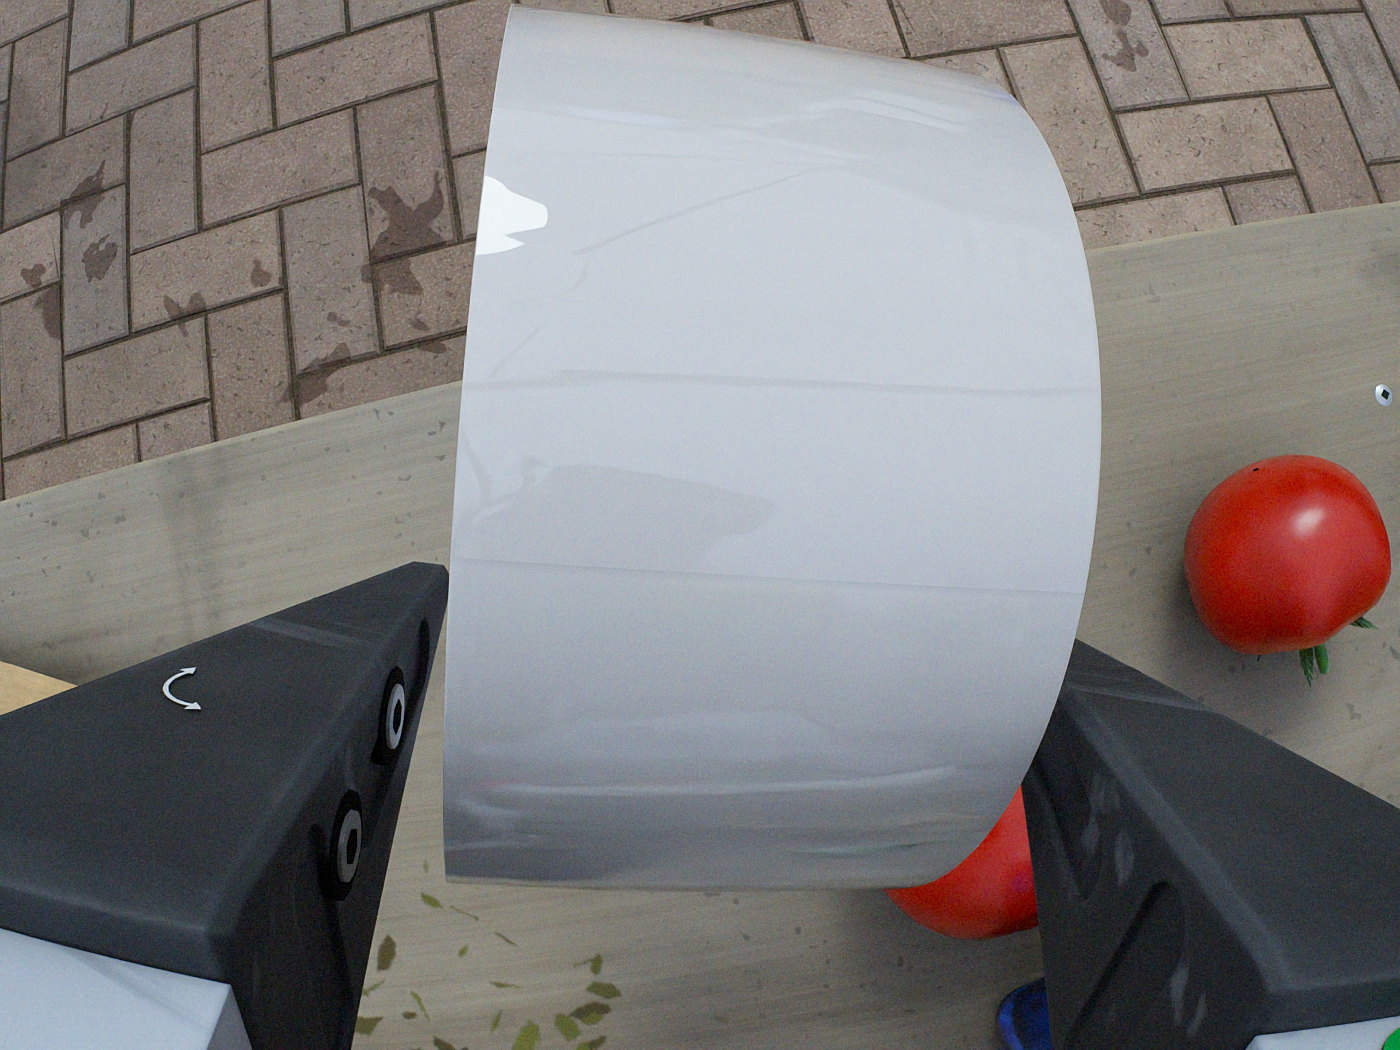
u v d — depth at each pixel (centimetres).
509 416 7.2
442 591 10.4
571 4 122.6
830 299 7.7
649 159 7.8
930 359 7.7
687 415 7.4
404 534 29.8
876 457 7.6
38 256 126.1
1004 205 8.3
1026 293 8.0
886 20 118.3
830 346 7.6
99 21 131.2
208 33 128.2
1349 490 22.5
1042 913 8.7
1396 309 27.8
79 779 5.9
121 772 6.0
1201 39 114.3
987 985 26.4
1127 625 27.4
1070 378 7.9
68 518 31.1
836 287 7.7
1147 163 112.6
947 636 7.9
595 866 9.2
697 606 7.6
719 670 7.8
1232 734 8.2
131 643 30.3
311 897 6.7
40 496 31.3
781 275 7.7
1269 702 26.7
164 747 6.4
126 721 6.7
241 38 127.4
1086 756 8.3
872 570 7.7
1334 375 27.7
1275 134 111.6
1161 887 6.8
